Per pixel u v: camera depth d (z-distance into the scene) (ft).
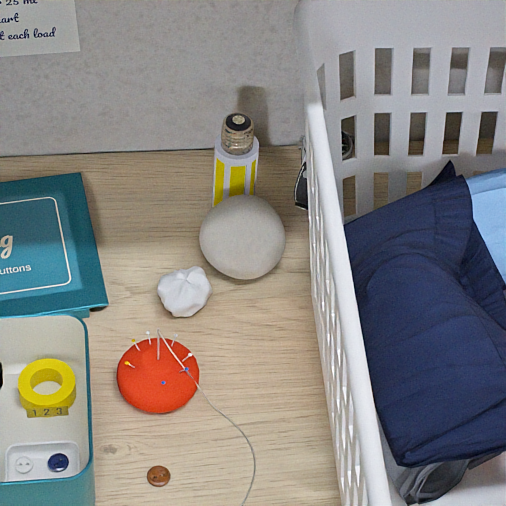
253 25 3.421
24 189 3.510
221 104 3.619
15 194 3.495
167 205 3.566
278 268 3.437
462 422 2.715
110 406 3.111
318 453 3.058
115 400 3.123
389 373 2.788
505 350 2.793
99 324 3.275
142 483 2.974
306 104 2.654
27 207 3.465
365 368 2.202
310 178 2.985
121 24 3.366
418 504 2.967
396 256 2.874
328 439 3.086
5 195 3.490
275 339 3.277
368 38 3.075
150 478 2.975
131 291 3.353
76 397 3.112
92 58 3.440
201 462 3.022
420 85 3.655
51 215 3.451
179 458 3.025
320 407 3.146
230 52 3.481
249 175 3.400
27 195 3.494
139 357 3.089
